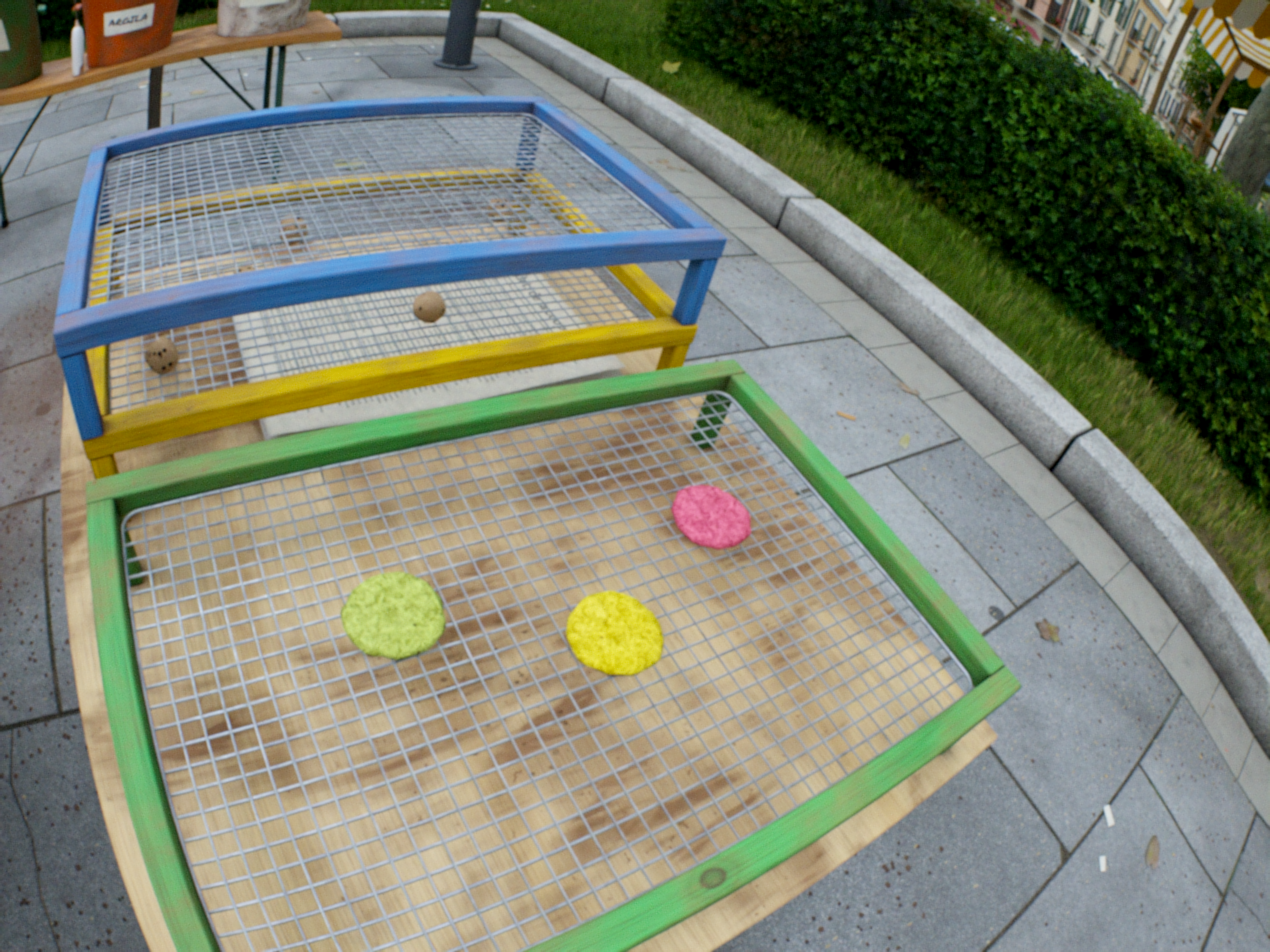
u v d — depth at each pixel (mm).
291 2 1335
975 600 1238
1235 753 1090
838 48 2553
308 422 495
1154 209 1723
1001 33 1976
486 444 550
